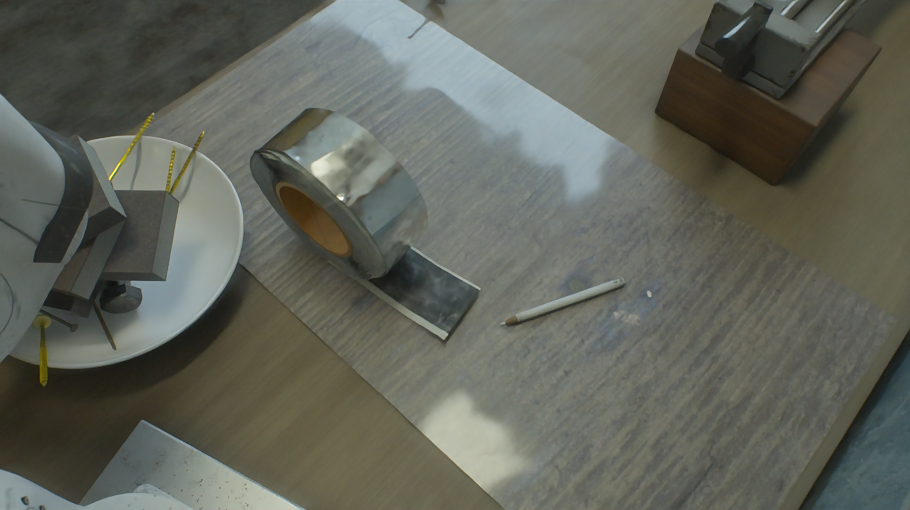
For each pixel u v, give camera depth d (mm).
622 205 654
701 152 690
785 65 577
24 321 325
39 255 324
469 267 618
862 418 574
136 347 552
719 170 678
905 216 651
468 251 627
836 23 636
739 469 528
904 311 600
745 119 638
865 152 691
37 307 334
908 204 658
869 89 735
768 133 631
